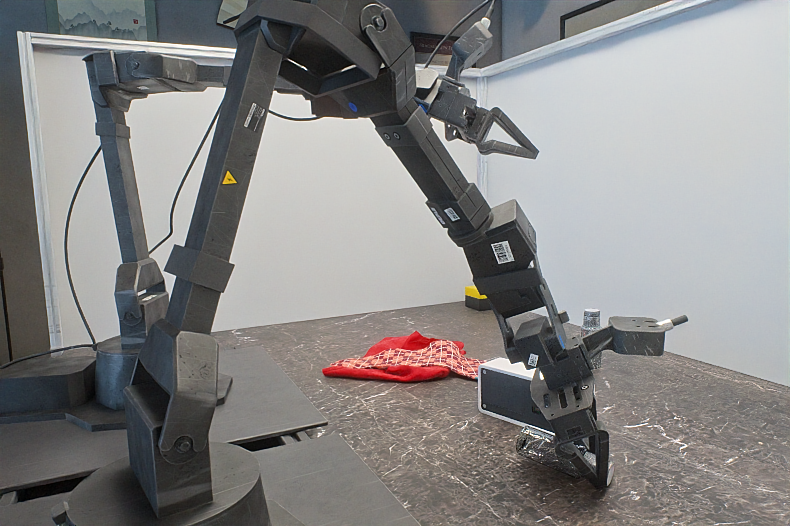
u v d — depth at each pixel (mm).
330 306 1392
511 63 1364
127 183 723
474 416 773
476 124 683
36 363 761
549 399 588
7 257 2795
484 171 1521
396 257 1455
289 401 747
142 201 1186
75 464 586
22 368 740
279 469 565
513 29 3806
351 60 384
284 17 364
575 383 562
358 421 766
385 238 1436
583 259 1223
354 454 593
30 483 552
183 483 347
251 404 739
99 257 1163
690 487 580
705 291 968
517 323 1289
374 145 1395
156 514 344
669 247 1026
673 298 1026
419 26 3640
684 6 940
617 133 1113
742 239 902
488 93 1490
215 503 356
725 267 932
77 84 1113
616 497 565
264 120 380
